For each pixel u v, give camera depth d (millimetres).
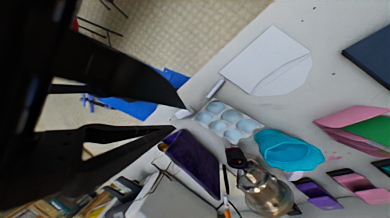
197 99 271
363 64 168
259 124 220
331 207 222
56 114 2024
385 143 145
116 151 53
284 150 233
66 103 1822
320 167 253
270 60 201
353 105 197
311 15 170
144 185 380
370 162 222
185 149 239
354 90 189
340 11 161
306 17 173
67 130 58
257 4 792
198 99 271
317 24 172
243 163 215
